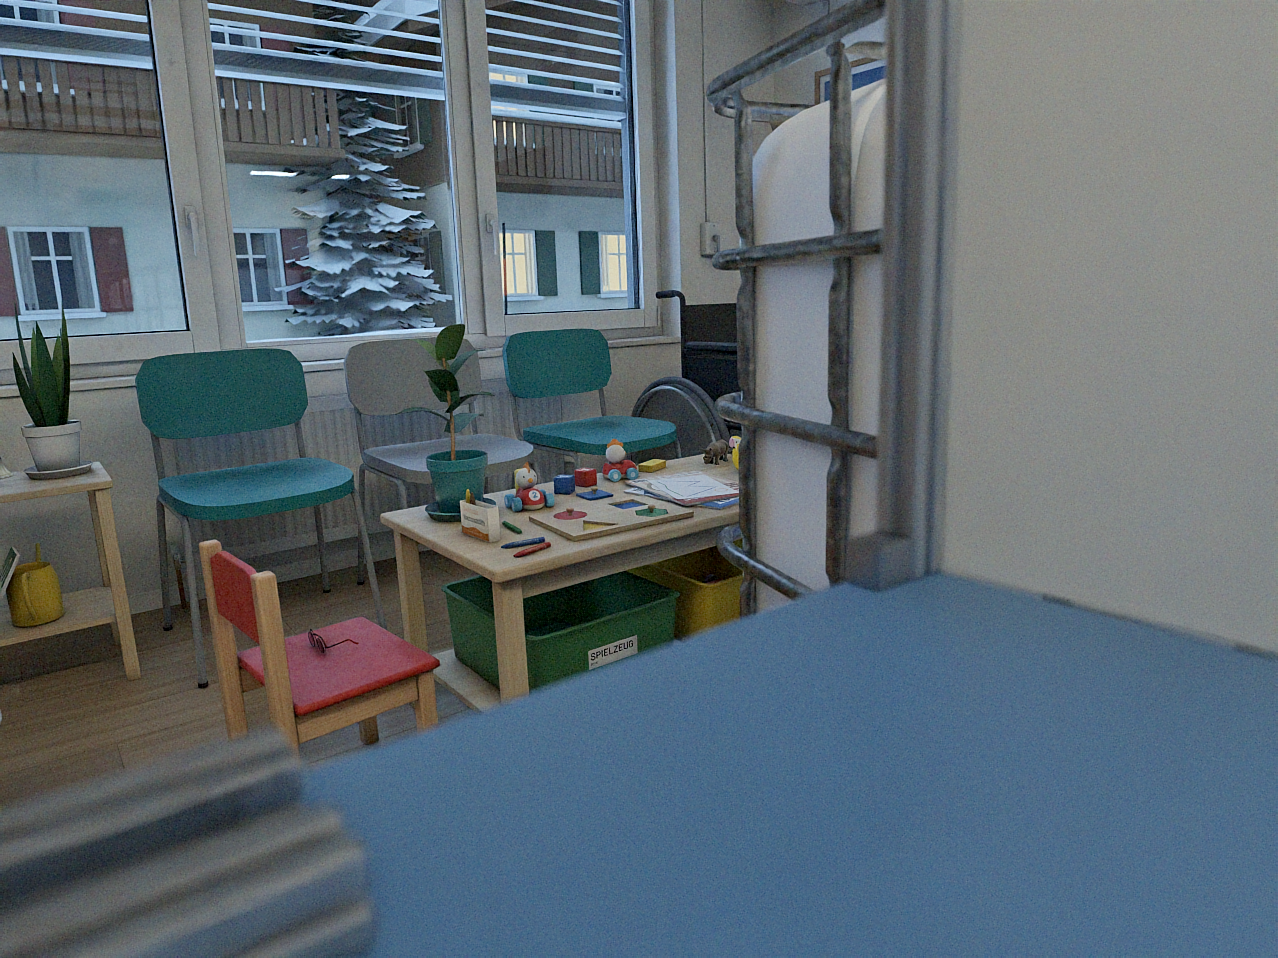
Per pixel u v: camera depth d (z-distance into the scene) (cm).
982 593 31.6
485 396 310.0
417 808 19.3
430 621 243.2
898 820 18.2
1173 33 24.9
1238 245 24.4
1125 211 26.8
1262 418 24.6
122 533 252.4
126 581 254.8
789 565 112.0
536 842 17.9
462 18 306.7
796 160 101.3
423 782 20.3
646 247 369.8
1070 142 27.8
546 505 182.5
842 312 92.3
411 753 21.7
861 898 15.9
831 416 99.0
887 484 33.5
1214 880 15.9
